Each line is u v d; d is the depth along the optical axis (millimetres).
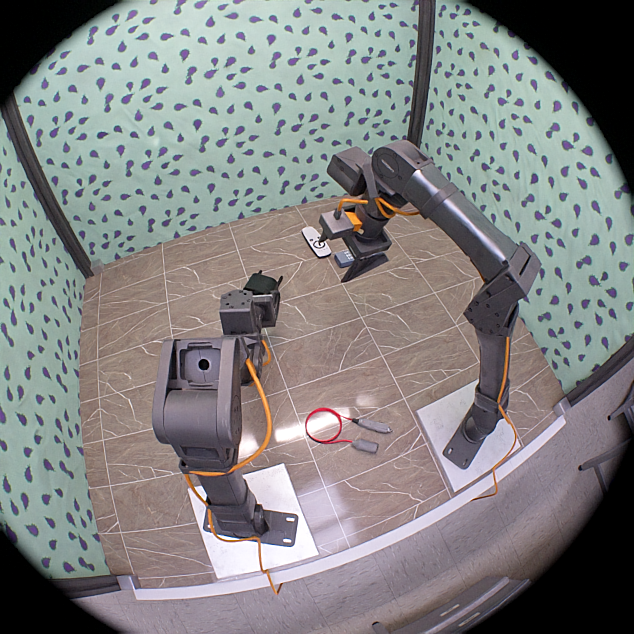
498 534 1000
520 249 357
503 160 677
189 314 877
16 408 442
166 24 487
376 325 832
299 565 514
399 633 645
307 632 834
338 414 689
